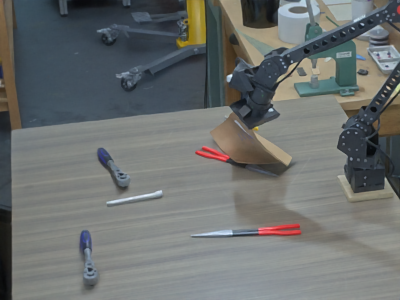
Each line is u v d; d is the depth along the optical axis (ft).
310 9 11.241
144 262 8.548
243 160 9.893
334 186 9.550
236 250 8.677
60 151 10.216
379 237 8.810
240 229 8.952
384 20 8.629
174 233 8.915
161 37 19.289
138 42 19.799
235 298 8.105
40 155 10.152
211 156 10.028
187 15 18.676
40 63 19.025
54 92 17.950
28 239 8.873
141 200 9.393
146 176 9.765
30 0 21.849
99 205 9.331
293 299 8.081
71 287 8.265
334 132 10.465
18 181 9.724
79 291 8.218
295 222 9.034
